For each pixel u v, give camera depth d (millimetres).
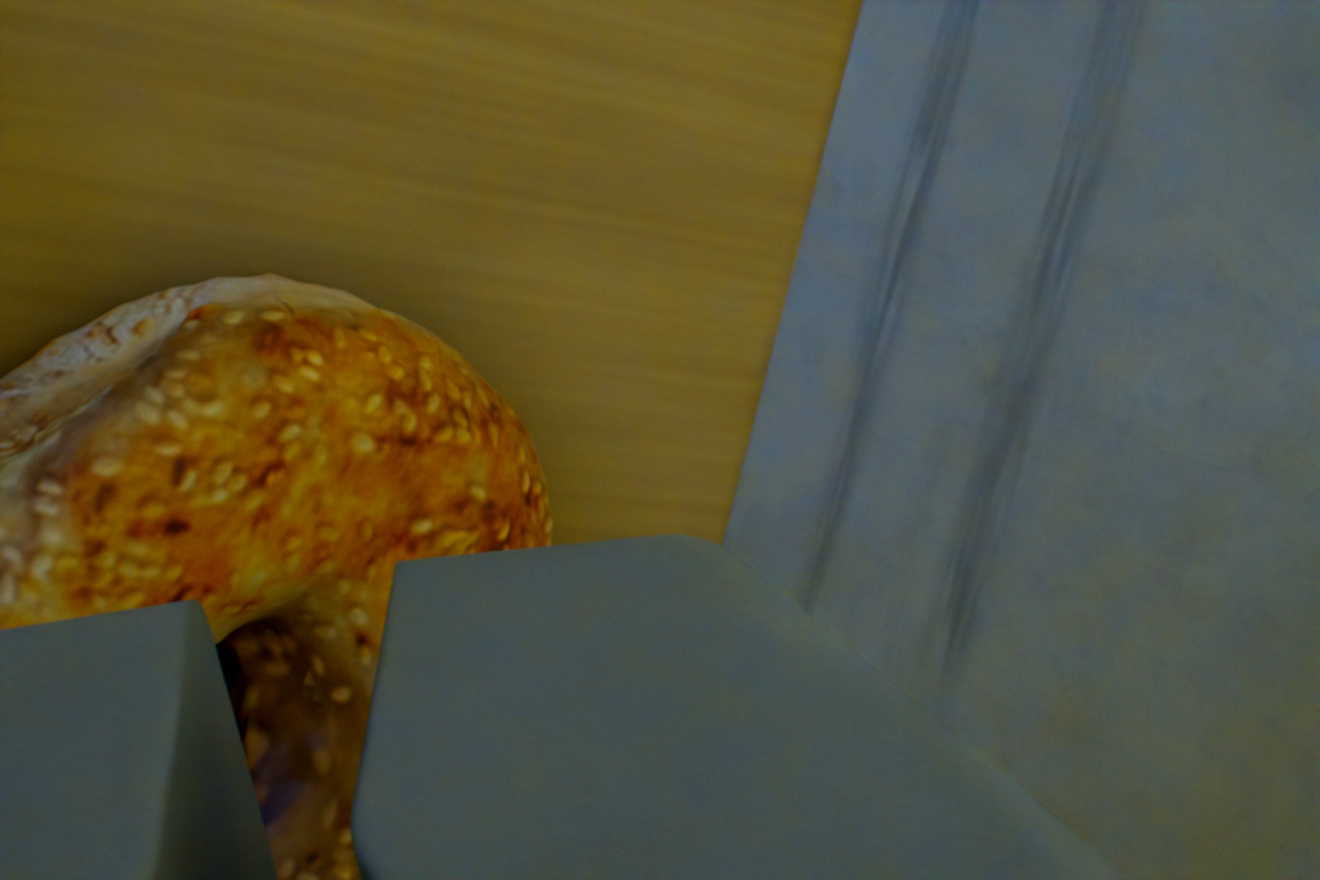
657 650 109
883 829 95
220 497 267
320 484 274
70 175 283
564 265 320
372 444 277
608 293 324
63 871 99
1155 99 813
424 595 117
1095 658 812
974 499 868
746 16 322
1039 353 848
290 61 292
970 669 862
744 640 109
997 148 876
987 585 859
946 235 894
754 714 104
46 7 276
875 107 935
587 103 314
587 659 109
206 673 120
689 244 328
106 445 264
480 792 100
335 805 289
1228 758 760
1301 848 733
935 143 904
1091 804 807
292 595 280
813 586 939
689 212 327
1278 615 749
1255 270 770
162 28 283
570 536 333
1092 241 831
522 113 310
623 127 318
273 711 291
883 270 922
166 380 268
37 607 262
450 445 284
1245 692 757
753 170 330
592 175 318
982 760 100
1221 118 788
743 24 323
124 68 282
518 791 100
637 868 94
